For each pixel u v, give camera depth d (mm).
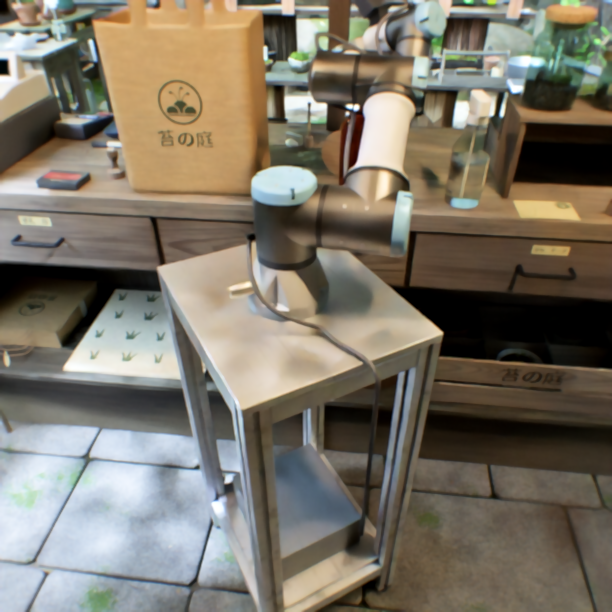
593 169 1209
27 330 1570
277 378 702
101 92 4677
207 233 1122
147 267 1196
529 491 1490
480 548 1357
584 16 899
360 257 1115
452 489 1495
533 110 1008
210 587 1286
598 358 1484
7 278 1750
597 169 1209
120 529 1400
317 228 709
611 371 1278
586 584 1304
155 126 1022
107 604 1249
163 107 998
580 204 1068
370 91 779
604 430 1415
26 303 1667
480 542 1370
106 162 1243
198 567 1330
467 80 3008
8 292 1715
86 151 1299
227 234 1118
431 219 1038
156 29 915
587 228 1013
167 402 1552
